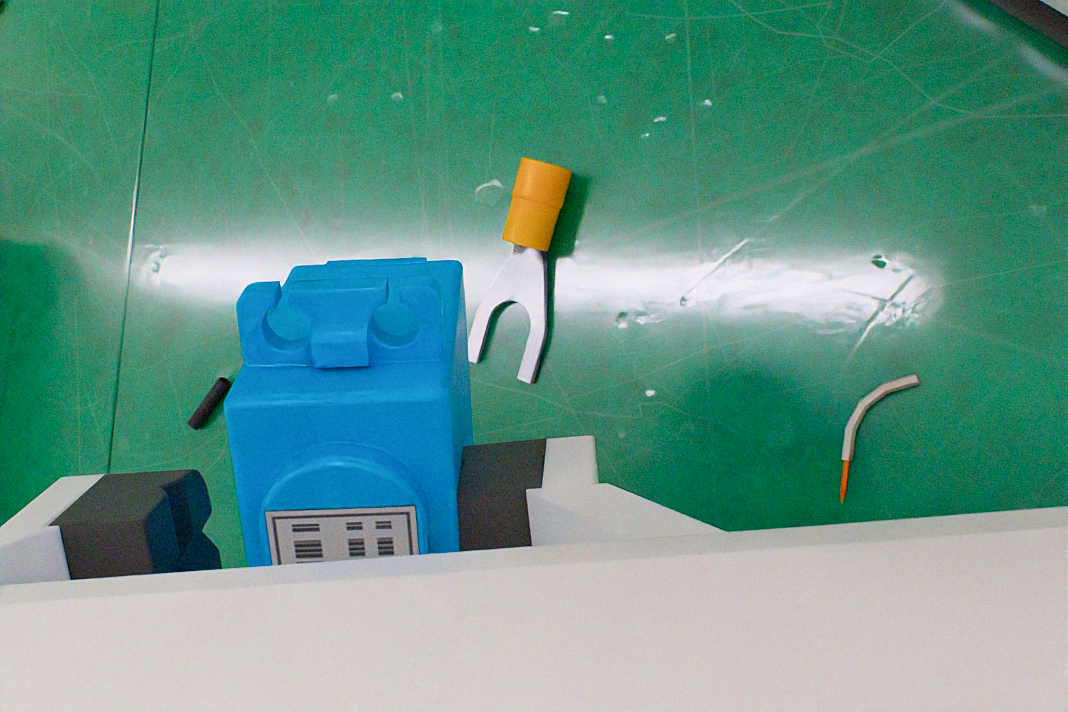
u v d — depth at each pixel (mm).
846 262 163
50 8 262
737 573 66
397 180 206
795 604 62
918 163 159
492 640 62
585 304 184
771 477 166
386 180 207
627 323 180
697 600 64
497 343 192
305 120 218
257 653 63
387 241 206
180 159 235
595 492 104
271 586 71
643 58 182
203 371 227
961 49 157
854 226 163
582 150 187
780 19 171
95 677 62
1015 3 144
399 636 63
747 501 167
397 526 104
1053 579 62
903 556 66
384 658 61
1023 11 144
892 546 68
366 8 213
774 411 166
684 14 179
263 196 222
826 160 166
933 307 156
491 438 191
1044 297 149
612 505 100
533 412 187
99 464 240
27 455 252
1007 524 70
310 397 102
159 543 113
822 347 164
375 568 73
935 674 55
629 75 183
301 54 221
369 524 104
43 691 61
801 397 164
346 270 133
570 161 188
